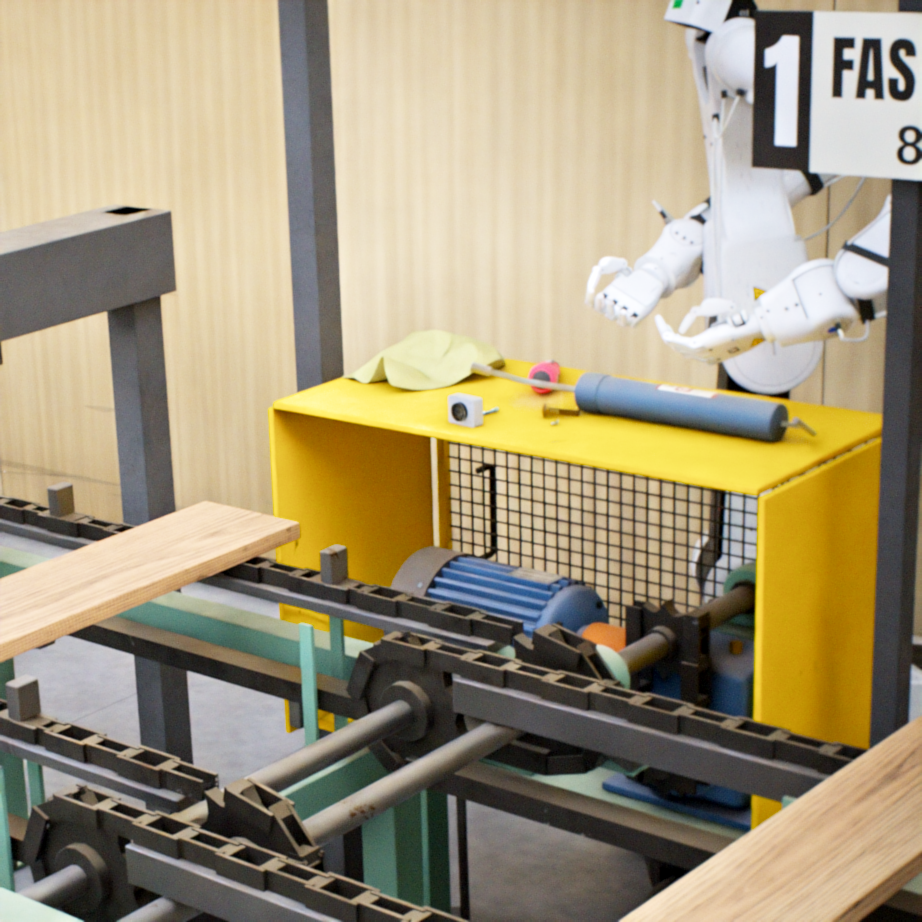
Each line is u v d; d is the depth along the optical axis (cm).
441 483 393.9
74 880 270.9
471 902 408.6
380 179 499.3
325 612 335.7
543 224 472.6
